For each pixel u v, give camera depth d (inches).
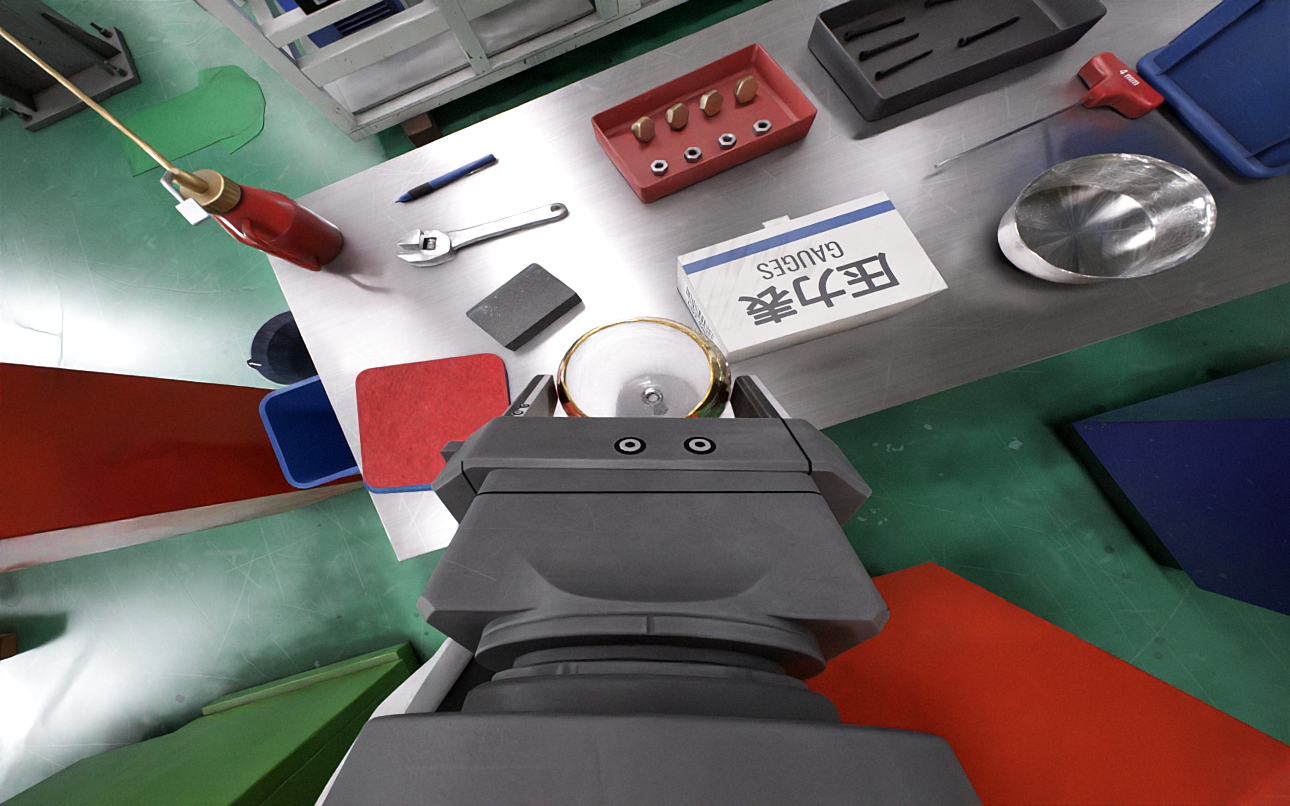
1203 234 11.96
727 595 2.26
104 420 26.27
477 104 55.40
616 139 16.36
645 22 53.38
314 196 18.20
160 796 31.91
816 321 11.60
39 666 54.61
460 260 16.86
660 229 15.85
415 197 17.35
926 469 42.93
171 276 59.03
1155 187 12.74
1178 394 36.65
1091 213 13.42
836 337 14.51
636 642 2.12
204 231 59.15
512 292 15.31
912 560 42.14
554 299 15.05
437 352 16.53
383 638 48.71
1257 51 11.73
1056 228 13.51
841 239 11.77
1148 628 38.82
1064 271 12.29
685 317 15.32
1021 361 13.63
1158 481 34.07
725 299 12.02
